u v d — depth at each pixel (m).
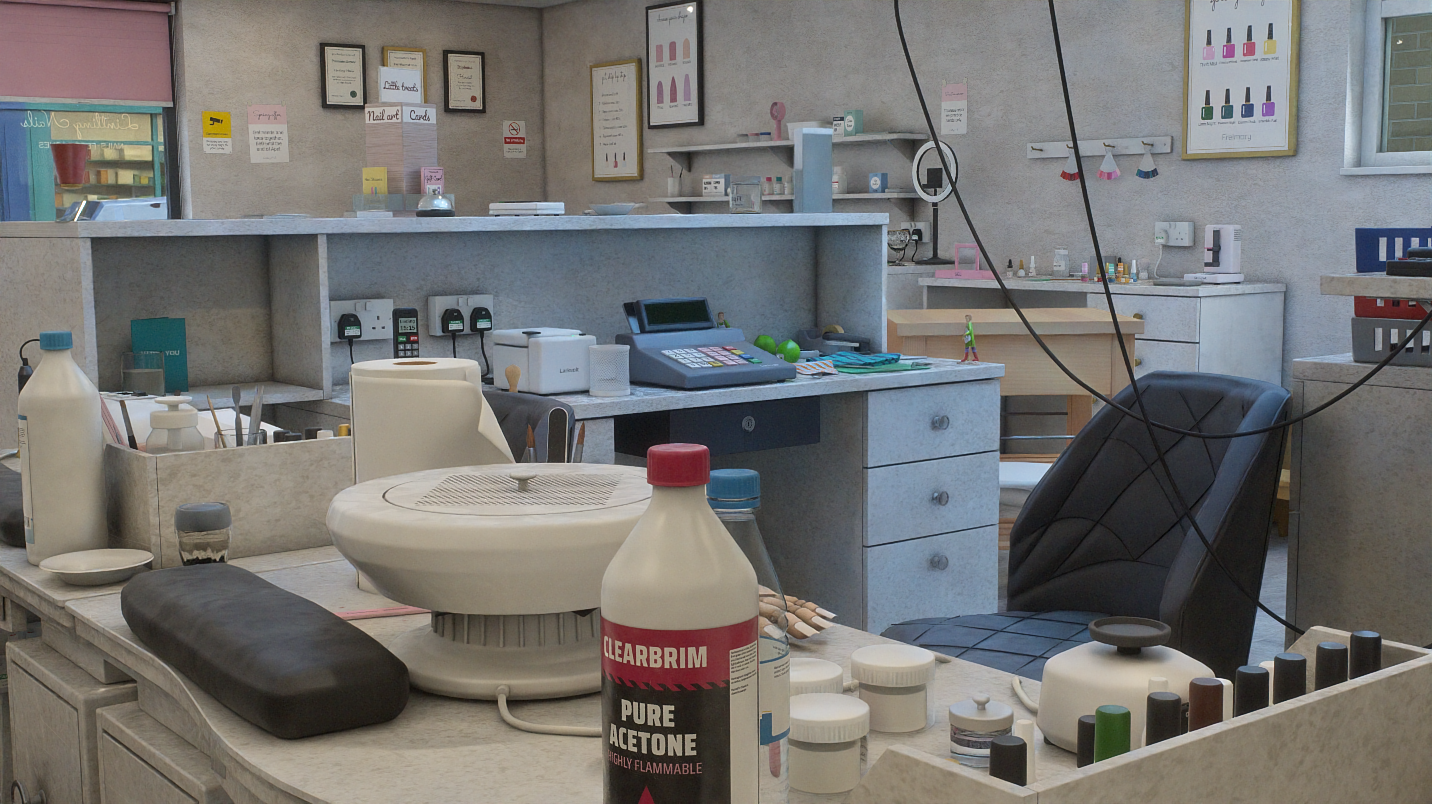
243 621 1.268
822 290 4.375
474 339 3.770
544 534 1.173
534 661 1.253
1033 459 4.932
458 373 1.585
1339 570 2.418
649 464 0.835
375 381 1.566
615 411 3.228
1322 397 2.417
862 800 0.836
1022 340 4.516
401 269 3.642
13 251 3.055
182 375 3.275
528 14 9.393
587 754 1.117
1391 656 1.000
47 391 1.708
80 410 1.721
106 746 1.567
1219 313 5.536
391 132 5.505
